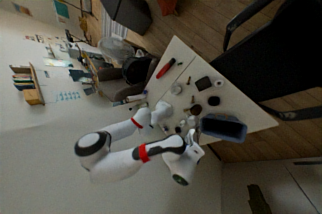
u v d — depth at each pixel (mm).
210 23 961
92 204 439
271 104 825
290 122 779
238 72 595
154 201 577
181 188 724
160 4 920
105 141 356
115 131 439
